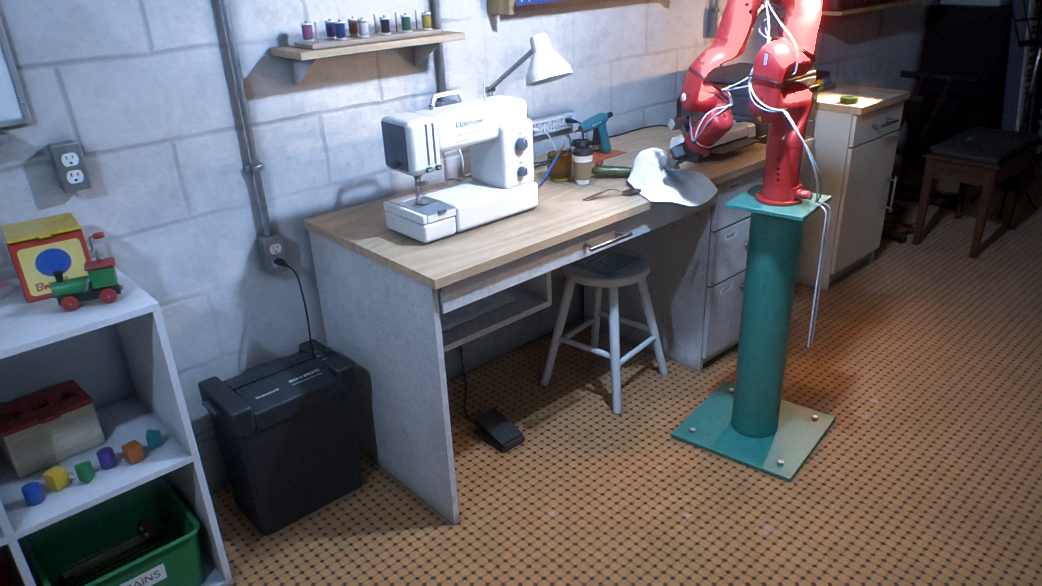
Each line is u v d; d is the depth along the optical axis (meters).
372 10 2.143
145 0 1.750
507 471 2.284
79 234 1.612
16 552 1.534
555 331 2.628
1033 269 3.508
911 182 4.756
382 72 2.222
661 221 2.312
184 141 1.900
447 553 1.985
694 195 2.297
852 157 3.104
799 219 1.988
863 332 3.006
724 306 2.726
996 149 3.520
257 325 2.186
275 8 1.957
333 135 2.174
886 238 3.909
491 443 2.398
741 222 2.636
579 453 2.353
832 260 3.297
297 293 2.244
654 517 2.085
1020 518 2.042
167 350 1.625
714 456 2.320
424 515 2.119
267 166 2.067
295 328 2.274
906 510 2.082
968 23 4.480
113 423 1.865
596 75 2.836
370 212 2.188
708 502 2.134
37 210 1.726
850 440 2.374
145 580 1.767
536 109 2.680
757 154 2.637
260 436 1.943
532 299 2.301
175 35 1.815
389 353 2.040
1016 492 2.136
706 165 2.530
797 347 2.912
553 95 2.716
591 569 1.920
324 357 2.108
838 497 2.137
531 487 2.214
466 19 2.368
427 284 1.765
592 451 2.360
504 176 2.067
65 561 1.941
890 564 1.907
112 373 1.938
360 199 2.297
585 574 1.906
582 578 1.894
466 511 2.129
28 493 1.579
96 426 1.765
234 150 1.993
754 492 2.166
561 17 2.634
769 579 1.874
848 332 3.009
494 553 1.980
